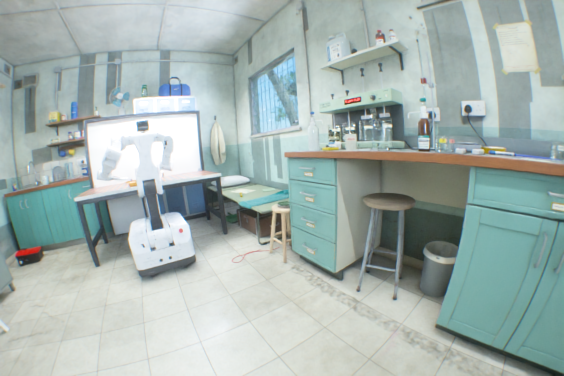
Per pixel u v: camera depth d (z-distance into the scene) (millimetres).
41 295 921
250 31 2583
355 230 1390
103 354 665
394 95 1124
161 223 1825
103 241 2104
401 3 1040
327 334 933
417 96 1187
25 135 1578
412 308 1003
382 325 932
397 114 1235
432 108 1033
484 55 749
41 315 740
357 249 1445
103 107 2295
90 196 1440
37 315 723
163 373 663
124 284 1318
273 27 2280
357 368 706
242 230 2458
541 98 550
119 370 608
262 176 3129
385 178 1477
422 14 959
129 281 1367
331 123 1878
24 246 1408
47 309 814
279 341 912
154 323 978
